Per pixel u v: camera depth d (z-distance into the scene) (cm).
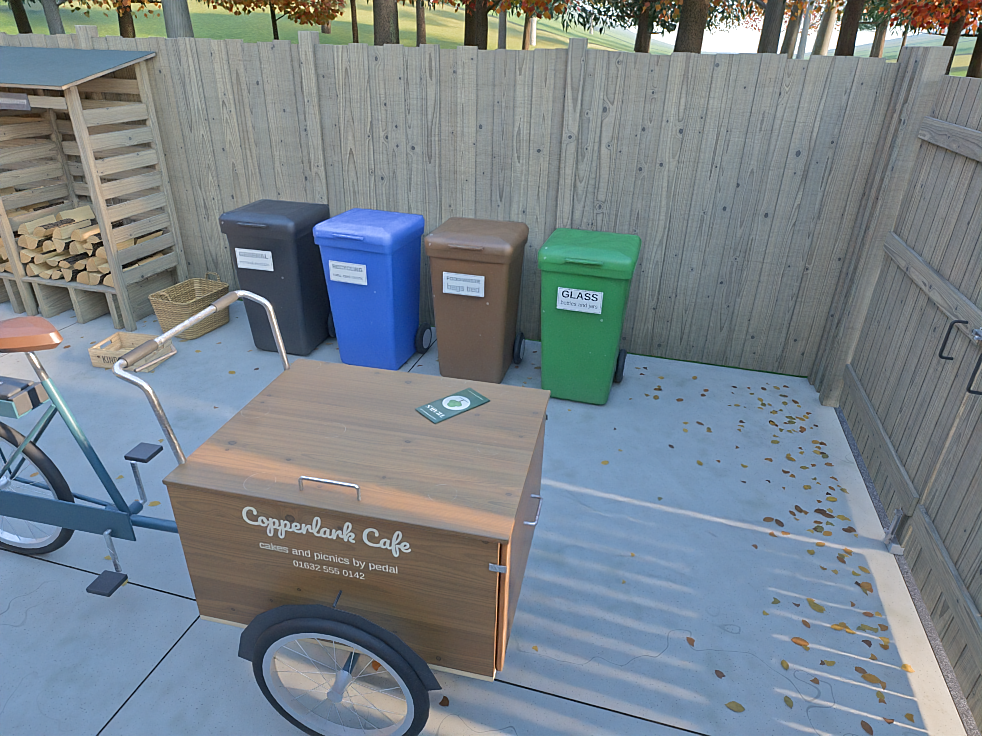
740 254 358.0
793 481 292.8
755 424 336.4
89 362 380.7
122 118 391.3
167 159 432.0
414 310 383.0
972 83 245.2
